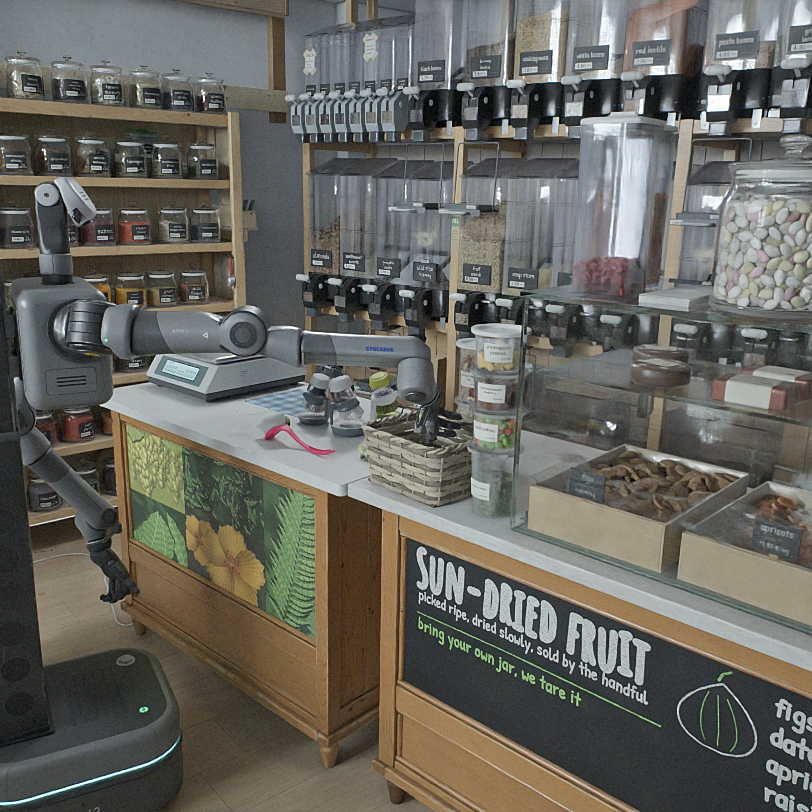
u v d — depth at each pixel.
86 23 3.364
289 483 2.055
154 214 3.675
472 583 1.750
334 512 1.987
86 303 1.599
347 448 2.109
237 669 2.378
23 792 1.815
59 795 1.852
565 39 2.908
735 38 2.538
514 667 1.713
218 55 3.738
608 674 1.557
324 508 1.973
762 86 2.520
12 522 1.769
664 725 1.495
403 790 2.052
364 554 2.115
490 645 1.747
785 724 1.341
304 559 2.091
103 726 1.941
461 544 1.734
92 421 3.425
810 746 1.320
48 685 2.093
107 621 2.885
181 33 3.613
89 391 1.739
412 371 1.640
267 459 2.025
